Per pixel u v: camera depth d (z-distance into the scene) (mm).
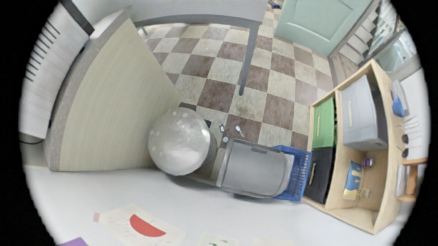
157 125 533
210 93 1107
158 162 498
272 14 1485
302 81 1137
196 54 1233
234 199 618
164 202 360
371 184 393
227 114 1056
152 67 503
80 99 198
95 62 213
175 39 1323
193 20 450
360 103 439
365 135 380
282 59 1208
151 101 581
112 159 375
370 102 358
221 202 532
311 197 684
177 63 1210
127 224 169
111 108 338
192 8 370
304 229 318
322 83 1137
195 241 213
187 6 360
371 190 372
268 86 1119
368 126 366
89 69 201
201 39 1299
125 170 465
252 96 1094
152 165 715
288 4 812
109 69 278
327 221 359
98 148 298
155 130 526
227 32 1326
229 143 542
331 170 772
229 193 712
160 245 158
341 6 499
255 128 1023
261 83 1127
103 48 220
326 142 728
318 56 1248
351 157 535
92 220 107
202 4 347
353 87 500
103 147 323
